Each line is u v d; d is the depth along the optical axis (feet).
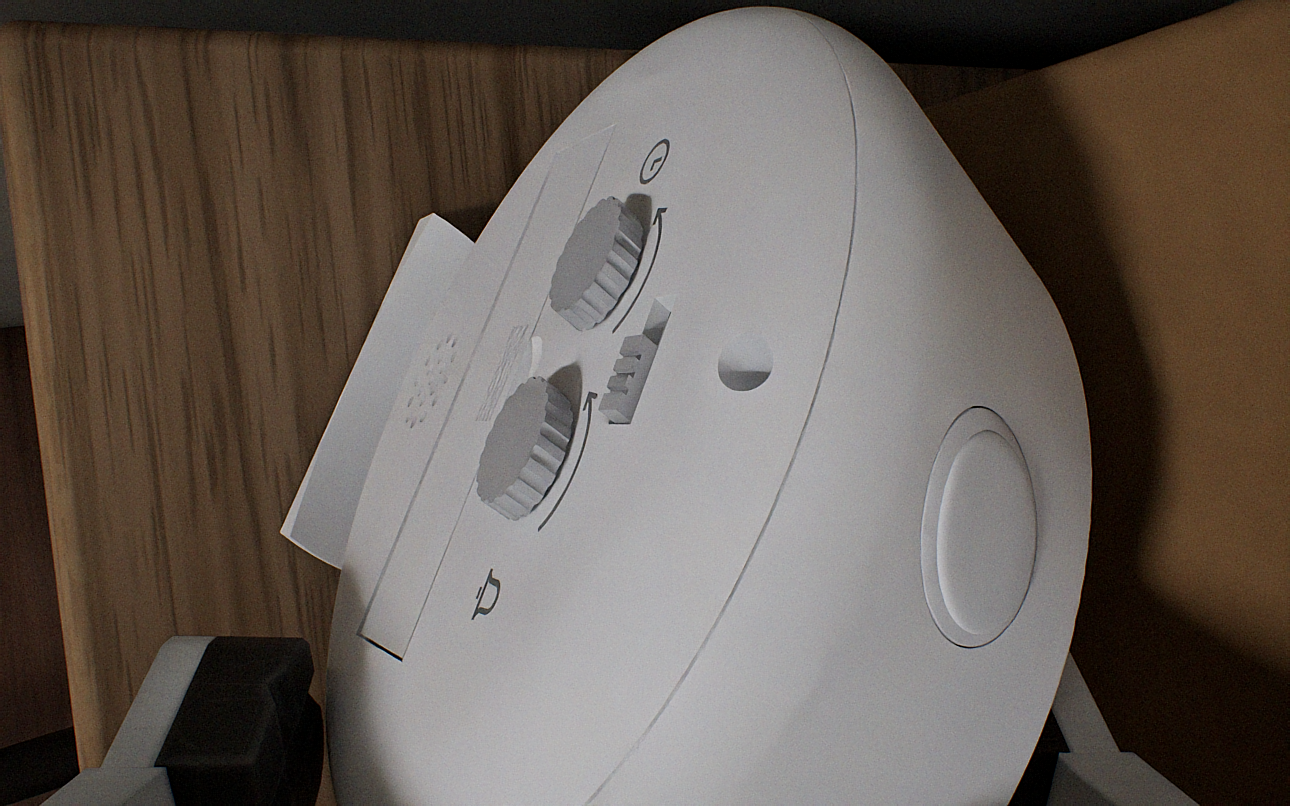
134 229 0.420
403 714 0.302
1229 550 0.376
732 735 0.235
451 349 0.411
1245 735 0.381
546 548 0.276
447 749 0.273
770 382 0.242
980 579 0.262
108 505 0.412
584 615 0.249
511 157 0.524
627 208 0.312
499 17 0.728
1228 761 0.388
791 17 0.328
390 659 0.327
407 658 0.317
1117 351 0.401
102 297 0.412
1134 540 0.407
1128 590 0.413
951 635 0.260
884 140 0.276
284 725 0.337
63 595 0.408
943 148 0.307
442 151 0.502
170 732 0.308
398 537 0.370
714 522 0.237
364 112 0.479
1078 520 0.299
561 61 0.543
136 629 0.417
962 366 0.264
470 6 0.695
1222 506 0.376
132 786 0.291
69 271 0.405
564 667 0.248
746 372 0.256
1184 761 0.403
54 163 0.403
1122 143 0.387
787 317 0.248
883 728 0.254
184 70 0.432
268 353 0.450
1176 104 0.368
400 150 0.489
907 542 0.247
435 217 0.476
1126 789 0.297
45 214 0.401
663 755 0.236
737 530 0.235
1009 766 0.283
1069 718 0.320
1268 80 0.341
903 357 0.248
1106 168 0.394
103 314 0.412
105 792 0.289
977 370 0.269
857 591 0.239
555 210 0.384
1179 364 0.381
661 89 0.352
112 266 0.414
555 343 0.330
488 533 0.309
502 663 0.268
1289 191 0.341
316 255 0.464
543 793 0.247
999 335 0.283
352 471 0.463
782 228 0.260
